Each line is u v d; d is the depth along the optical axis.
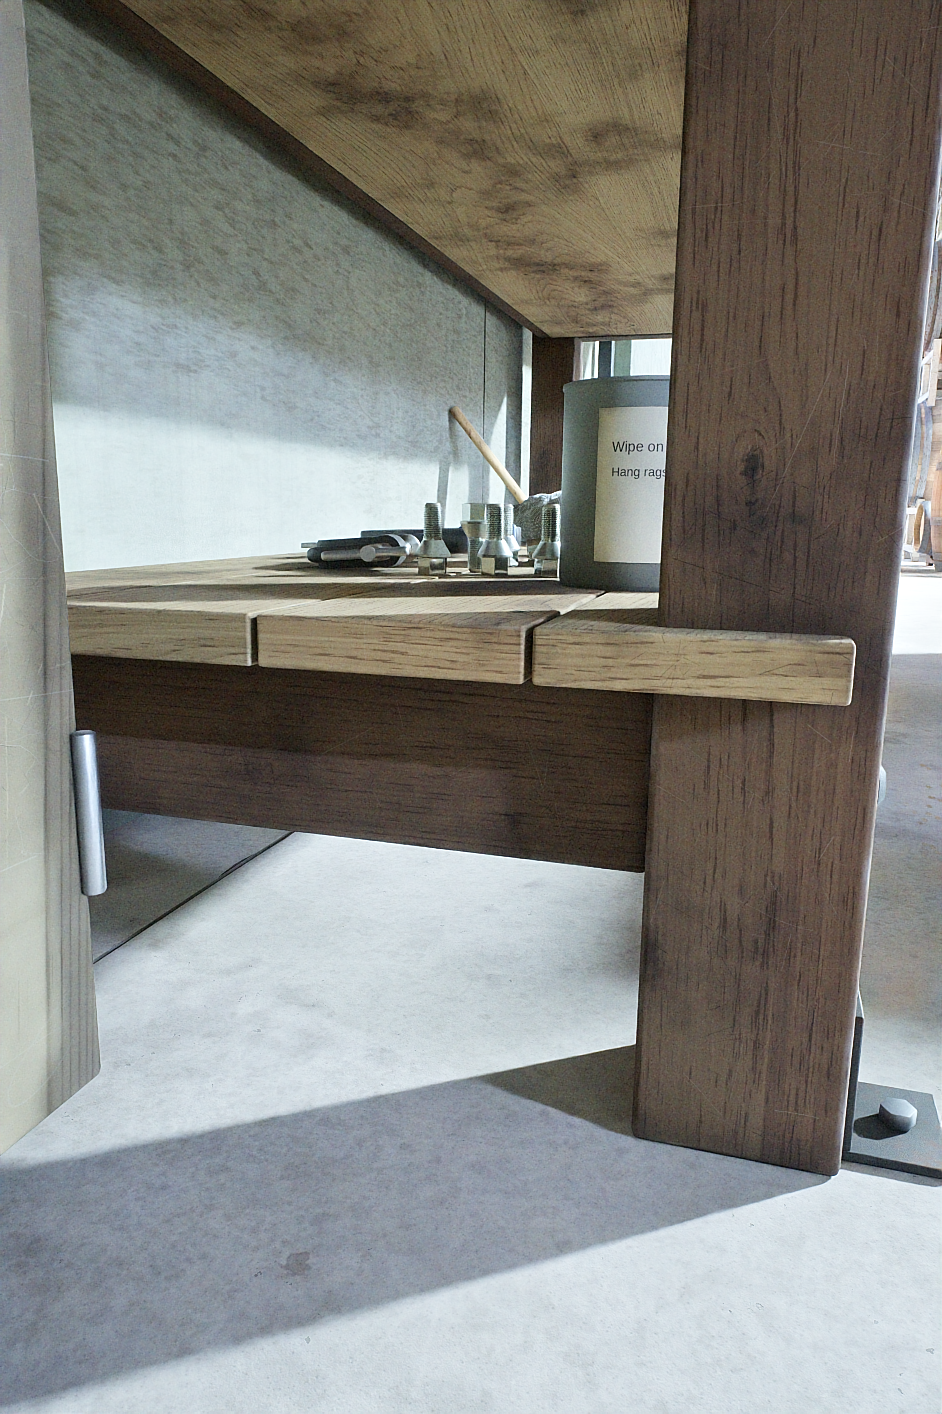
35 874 0.271
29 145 0.250
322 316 1.157
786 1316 0.343
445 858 0.787
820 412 0.358
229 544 0.995
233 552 1.003
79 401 0.768
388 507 1.396
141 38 0.723
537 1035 0.524
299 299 1.100
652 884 0.412
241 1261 0.365
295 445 1.115
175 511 0.901
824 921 0.393
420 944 0.631
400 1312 0.342
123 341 0.814
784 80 0.341
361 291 1.257
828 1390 0.314
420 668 0.403
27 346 0.255
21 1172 0.412
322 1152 0.427
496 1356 0.325
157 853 0.790
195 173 0.894
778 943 0.400
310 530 1.166
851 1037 0.400
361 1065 0.494
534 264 1.372
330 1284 0.354
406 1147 0.431
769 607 0.376
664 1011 0.421
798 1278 0.360
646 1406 0.308
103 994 0.562
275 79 0.788
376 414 1.331
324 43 0.725
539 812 0.442
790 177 0.346
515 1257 0.368
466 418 1.620
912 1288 0.356
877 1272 0.363
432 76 0.778
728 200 0.353
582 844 0.439
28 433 0.257
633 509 0.548
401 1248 0.372
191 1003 0.553
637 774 0.425
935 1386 0.316
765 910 0.399
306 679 0.465
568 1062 0.499
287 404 1.090
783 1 0.337
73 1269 0.360
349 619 0.409
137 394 0.836
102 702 0.502
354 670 0.412
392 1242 0.375
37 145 0.707
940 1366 0.324
